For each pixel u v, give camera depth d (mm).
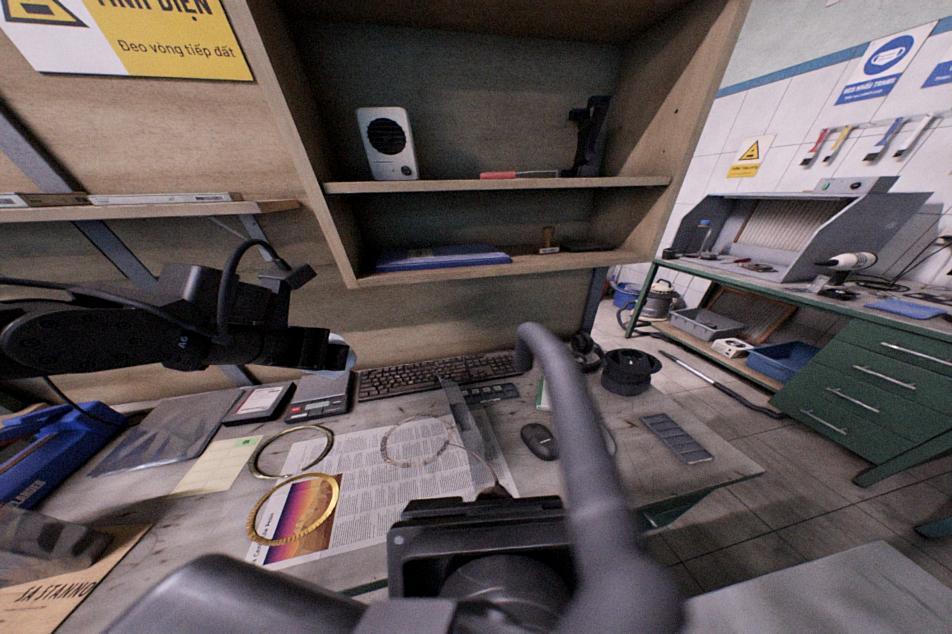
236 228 548
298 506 481
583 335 863
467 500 483
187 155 477
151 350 220
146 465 555
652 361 694
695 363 2018
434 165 564
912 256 1331
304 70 438
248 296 277
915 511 1086
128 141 451
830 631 312
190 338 259
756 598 338
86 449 578
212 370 753
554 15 417
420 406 698
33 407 664
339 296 702
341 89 465
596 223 697
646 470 527
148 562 412
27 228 479
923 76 1204
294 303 686
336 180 486
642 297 2096
